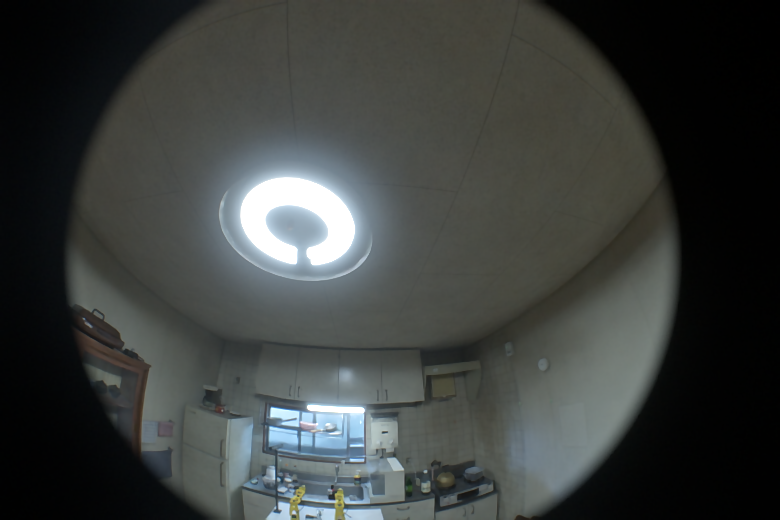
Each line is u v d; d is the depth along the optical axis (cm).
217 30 19.0
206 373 183.3
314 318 141.4
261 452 158.7
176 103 29.4
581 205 56.9
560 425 82.9
